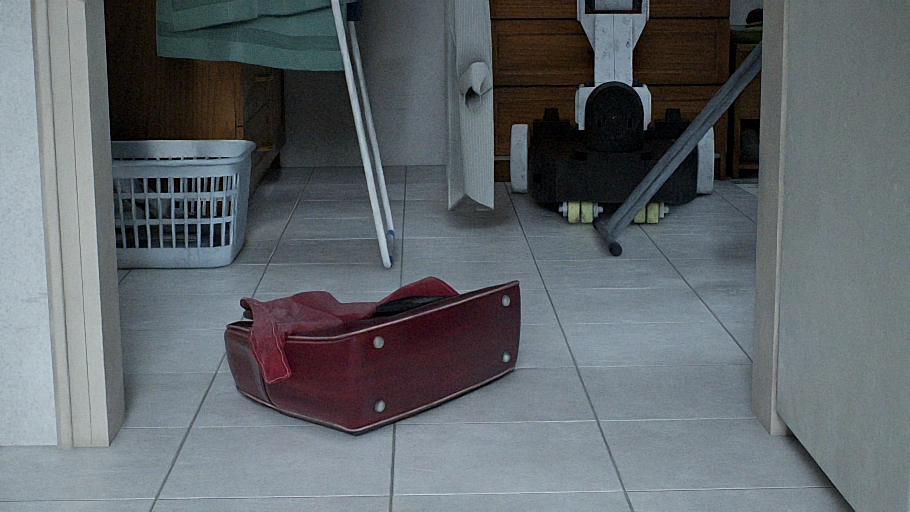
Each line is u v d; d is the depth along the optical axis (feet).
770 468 6.697
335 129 16.430
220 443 7.109
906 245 5.096
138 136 12.390
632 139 12.610
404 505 6.289
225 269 11.092
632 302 9.931
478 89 10.413
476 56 10.630
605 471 6.681
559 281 10.590
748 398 7.759
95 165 6.856
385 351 7.177
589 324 9.349
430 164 16.534
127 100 12.330
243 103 12.431
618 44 13.582
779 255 6.975
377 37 16.249
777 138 6.922
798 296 6.575
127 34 12.225
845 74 5.797
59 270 6.863
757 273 7.374
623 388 7.961
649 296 10.101
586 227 12.681
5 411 7.058
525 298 10.072
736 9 16.298
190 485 6.542
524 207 13.715
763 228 7.232
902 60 5.106
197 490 6.480
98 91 6.938
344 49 10.575
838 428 5.962
